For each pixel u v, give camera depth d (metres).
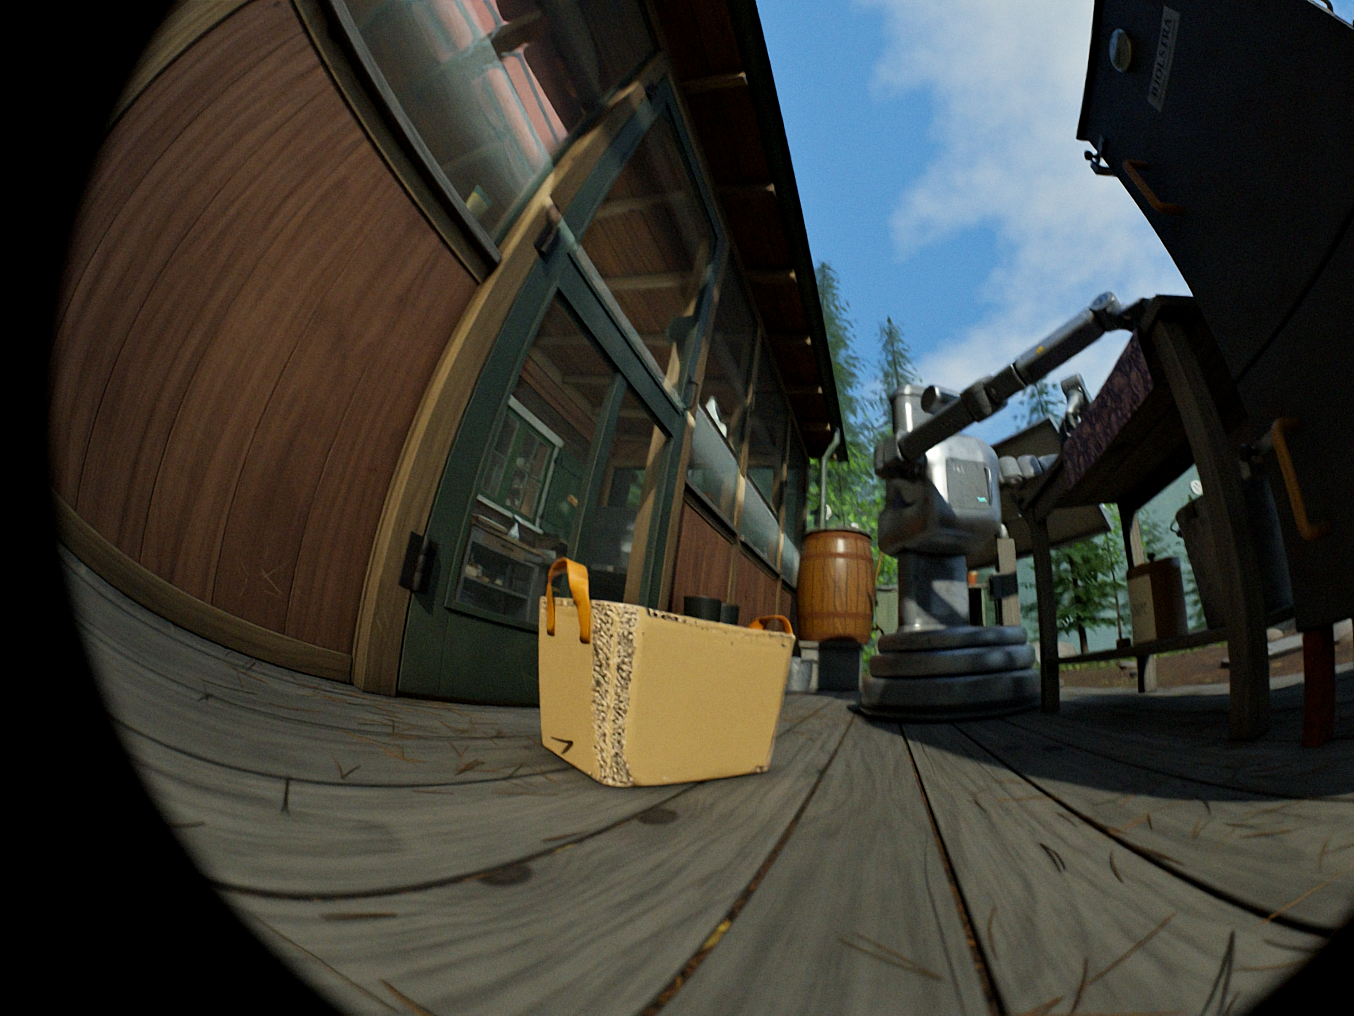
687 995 0.082
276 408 0.334
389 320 0.532
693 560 1.726
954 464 1.572
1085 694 1.272
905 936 0.139
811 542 3.320
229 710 0.104
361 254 0.461
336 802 0.117
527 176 1.000
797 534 4.298
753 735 0.552
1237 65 0.230
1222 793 0.188
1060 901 0.139
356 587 0.437
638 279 2.868
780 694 0.610
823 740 0.859
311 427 0.393
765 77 1.599
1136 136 0.493
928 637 1.254
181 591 0.142
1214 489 0.456
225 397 0.250
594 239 2.643
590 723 0.421
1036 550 1.244
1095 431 0.809
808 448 4.778
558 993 0.060
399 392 0.558
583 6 1.332
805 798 0.440
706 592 1.829
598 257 2.786
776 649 0.623
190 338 0.187
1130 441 0.941
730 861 0.248
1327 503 0.225
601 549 1.796
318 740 0.179
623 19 1.407
